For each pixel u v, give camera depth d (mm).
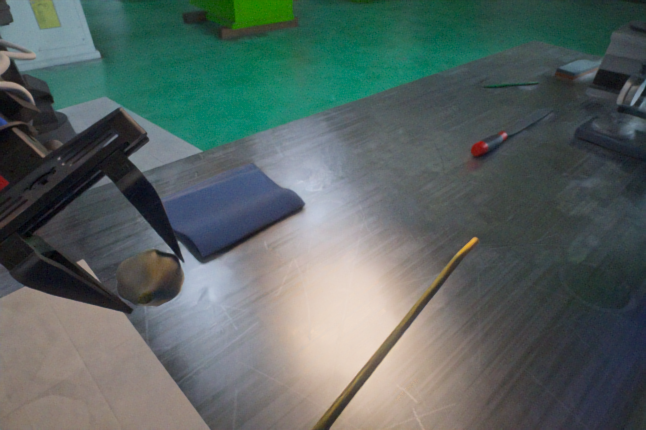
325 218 565
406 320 203
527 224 568
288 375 376
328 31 4583
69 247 503
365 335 413
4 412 341
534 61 1186
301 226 549
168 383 366
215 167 663
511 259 510
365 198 606
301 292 456
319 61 3705
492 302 453
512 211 591
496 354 400
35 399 351
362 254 509
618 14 5872
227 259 495
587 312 446
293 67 3548
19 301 434
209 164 670
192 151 862
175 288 302
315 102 2941
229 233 511
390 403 358
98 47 3839
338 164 683
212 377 372
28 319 416
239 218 528
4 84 266
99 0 5547
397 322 428
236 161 681
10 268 256
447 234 545
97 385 362
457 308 445
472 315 438
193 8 5325
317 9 5512
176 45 3969
